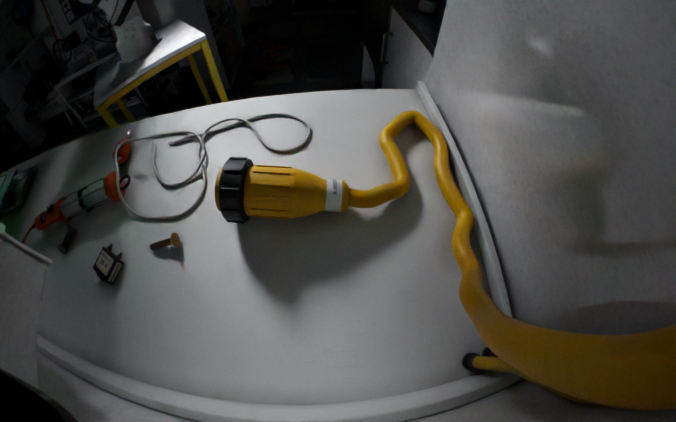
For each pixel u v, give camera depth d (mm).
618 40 87
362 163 400
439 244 327
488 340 116
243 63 2141
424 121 415
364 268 314
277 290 300
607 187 138
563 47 159
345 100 483
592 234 157
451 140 398
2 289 64
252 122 456
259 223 348
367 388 236
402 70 832
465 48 351
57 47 1280
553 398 104
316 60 2106
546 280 222
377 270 312
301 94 496
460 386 202
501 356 96
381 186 340
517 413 113
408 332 269
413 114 423
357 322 278
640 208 98
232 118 450
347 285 303
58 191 387
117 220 349
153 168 400
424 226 342
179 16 1244
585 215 168
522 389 154
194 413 169
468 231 301
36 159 462
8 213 351
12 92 1109
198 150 417
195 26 1342
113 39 1395
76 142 474
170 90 1888
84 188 338
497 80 290
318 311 286
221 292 297
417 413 174
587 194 165
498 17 247
